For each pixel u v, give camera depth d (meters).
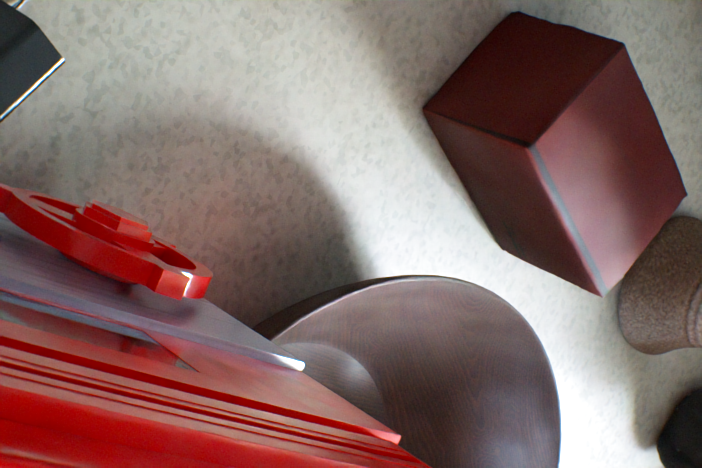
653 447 0.608
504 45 0.456
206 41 0.394
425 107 0.453
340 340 0.458
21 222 0.281
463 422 0.484
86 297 0.258
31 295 0.247
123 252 0.276
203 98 0.399
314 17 0.416
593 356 0.557
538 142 0.418
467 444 0.487
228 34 0.398
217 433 0.196
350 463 0.214
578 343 0.548
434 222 0.475
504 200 0.463
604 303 0.551
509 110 0.432
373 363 0.472
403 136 0.454
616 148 0.445
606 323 0.556
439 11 0.447
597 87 0.428
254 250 0.429
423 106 0.456
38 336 0.218
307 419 0.254
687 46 0.536
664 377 0.596
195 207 0.409
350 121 0.438
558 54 0.441
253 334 0.303
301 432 0.221
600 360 0.561
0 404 0.170
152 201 0.399
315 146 0.432
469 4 0.455
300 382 0.282
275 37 0.409
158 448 0.189
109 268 0.276
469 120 0.438
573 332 0.544
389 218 0.461
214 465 0.195
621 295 0.551
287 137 0.423
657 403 0.599
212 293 0.423
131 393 0.197
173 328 0.270
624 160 0.449
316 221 0.441
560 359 0.544
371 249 0.460
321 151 0.434
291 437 0.214
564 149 0.428
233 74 0.404
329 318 0.439
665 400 0.602
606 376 0.567
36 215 0.278
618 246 0.461
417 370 0.474
